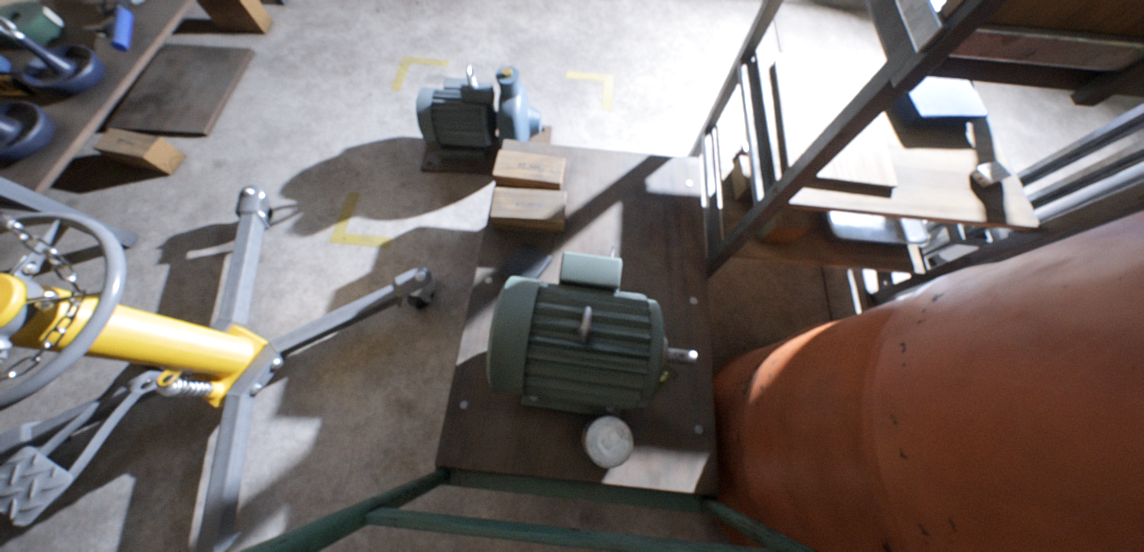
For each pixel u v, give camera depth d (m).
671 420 0.768
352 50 1.481
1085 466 0.243
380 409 0.959
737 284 1.128
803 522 0.525
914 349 0.405
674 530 0.874
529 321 0.589
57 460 0.893
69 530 0.840
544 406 0.758
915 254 0.971
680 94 1.437
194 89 1.351
